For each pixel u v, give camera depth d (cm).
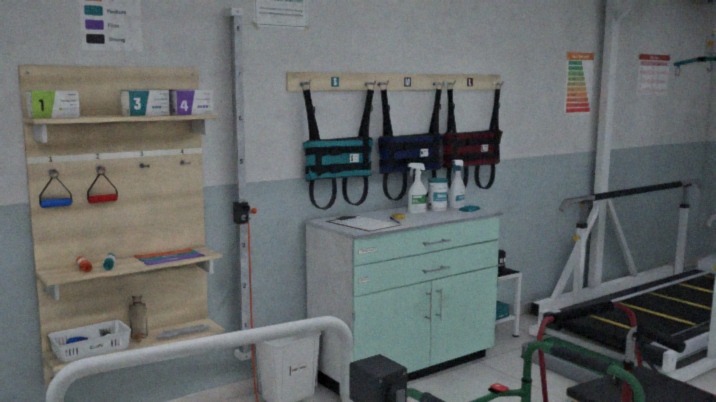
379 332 342.3
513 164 446.9
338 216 366.8
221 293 335.7
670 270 564.3
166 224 312.0
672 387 236.9
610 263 529.4
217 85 318.4
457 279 369.5
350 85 360.1
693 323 410.8
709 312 430.8
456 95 408.1
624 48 498.9
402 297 347.9
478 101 419.6
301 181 353.2
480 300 382.9
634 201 536.1
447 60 399.8
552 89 458.6
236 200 327.2
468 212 375.3
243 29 321.9
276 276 352.9
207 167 321.6
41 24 271.2
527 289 474.5
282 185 346.9
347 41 357.0
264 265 347.7
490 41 418.0
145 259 298.1
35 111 260.8
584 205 442.3
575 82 471.3
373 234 329.1
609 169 510.2
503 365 388.9
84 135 285.3
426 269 354.8
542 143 460.8
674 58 539.2
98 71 284.8
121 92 288.2
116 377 310.8
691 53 552.6
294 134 346.6
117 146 293.9
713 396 230.8
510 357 400.3
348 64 359.5
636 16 501.6
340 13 352.0
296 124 346.4
